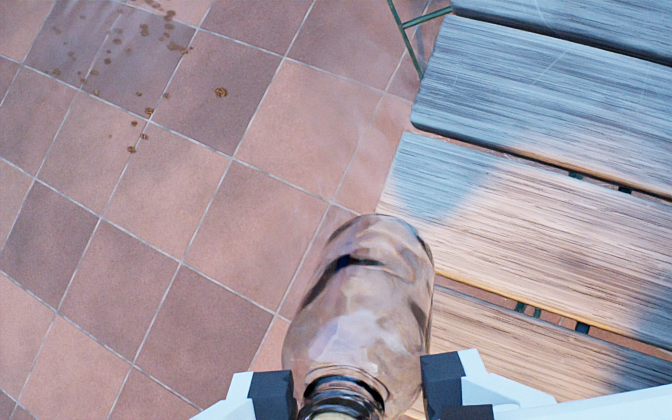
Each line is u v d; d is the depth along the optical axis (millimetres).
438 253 283
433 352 274
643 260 256
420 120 300
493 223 279
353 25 1153
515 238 274
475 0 304
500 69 293
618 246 260
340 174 1097
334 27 1163
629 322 252
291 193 1116
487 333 269
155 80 1258
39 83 1358
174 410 1094
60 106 1323
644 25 276
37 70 1371
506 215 278
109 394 1139
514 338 265
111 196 1231
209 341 1102
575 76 281
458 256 280
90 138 1277
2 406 1208
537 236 272
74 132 1294
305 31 1180
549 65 286
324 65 1152
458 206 285
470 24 302
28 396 1193
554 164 283
